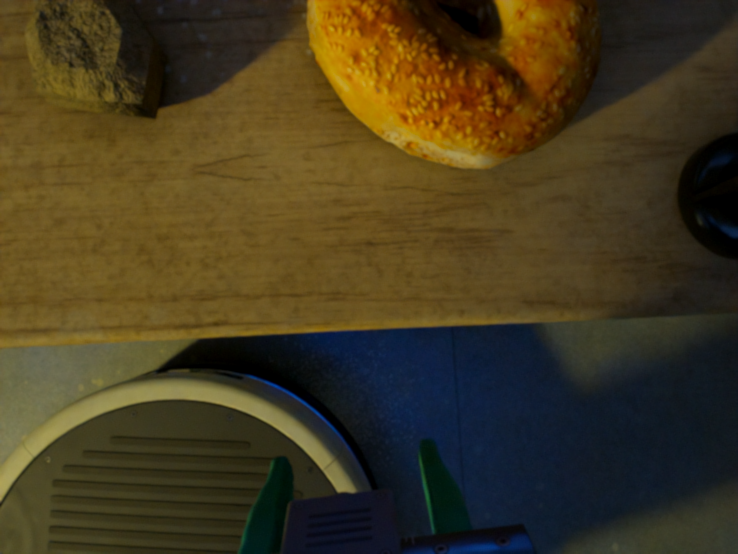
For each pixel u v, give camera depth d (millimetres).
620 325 1003
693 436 985
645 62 215
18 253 207
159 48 201
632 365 996
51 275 206
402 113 190
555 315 206
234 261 207
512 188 210
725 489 976
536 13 183
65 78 191
